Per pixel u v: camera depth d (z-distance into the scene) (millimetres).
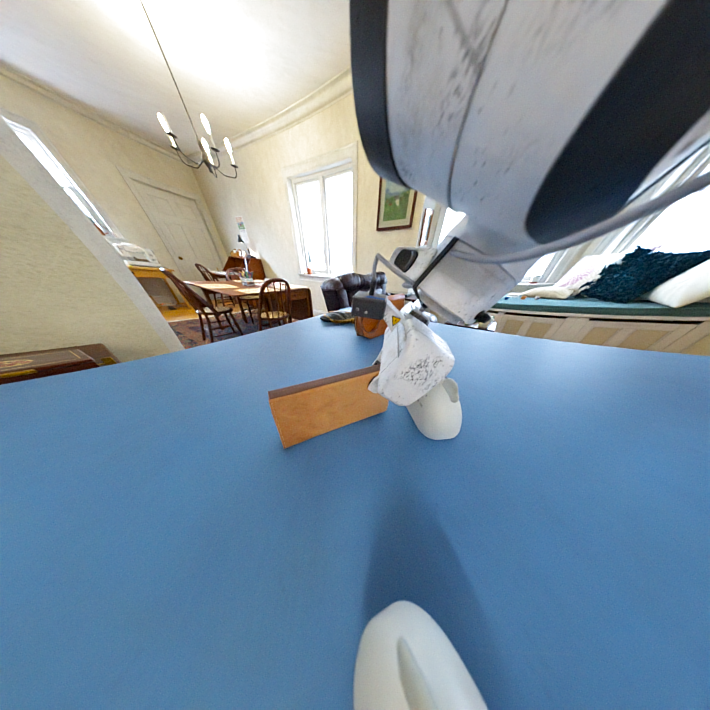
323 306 3778
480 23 84
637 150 80
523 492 232
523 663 149
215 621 156
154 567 180
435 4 91
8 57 3026
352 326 780
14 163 654
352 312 221
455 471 247
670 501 243
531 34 77
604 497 237
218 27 1988
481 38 84
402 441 283
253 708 135
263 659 144
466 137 96
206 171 4081
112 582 177
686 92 72
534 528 205
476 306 177
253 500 215
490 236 149
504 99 84
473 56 87
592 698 146
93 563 187
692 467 282
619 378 456
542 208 95
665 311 1801
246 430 297
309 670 141
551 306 2069
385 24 105
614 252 2305
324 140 2520
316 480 232
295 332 701
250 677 141
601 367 498
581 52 72
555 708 141
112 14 2143
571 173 84
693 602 185
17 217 666
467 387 410
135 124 3531
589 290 2188
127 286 808
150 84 2699
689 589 190
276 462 252
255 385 402
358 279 1789
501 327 2377
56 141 3435
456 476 241
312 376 437
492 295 172
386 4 103
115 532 202
